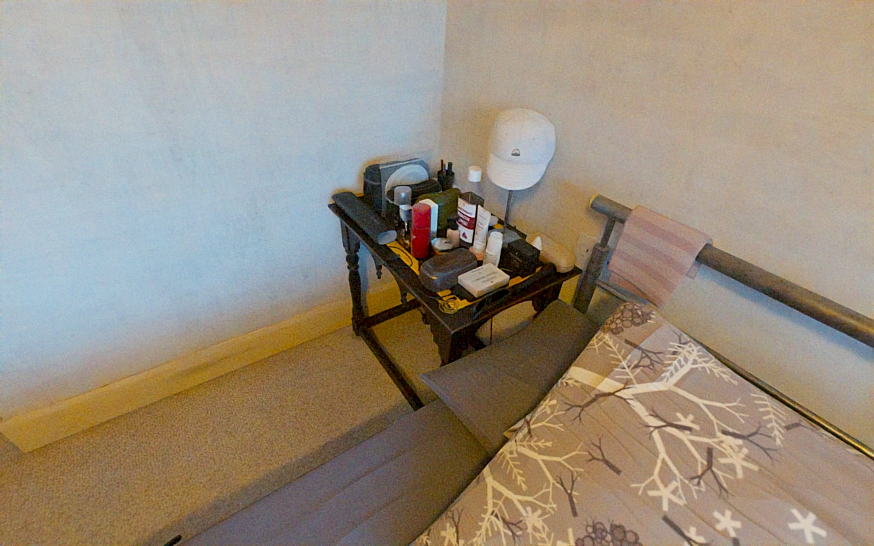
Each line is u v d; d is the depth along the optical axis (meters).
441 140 1.526
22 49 0.809
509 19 1.088
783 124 0.684
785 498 0.437
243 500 1.149
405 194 1.114
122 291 1.161
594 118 0.972
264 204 1.269
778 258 0.750
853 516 0.417
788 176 0.700
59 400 1.221
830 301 0.620
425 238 1.076
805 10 0.620
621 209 0.857
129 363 1.288
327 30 1.112
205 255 1.246
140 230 1.105
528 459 0.590
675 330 0.615
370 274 1.696
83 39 0.851
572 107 1.012
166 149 1.041
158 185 1.073
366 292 1.727
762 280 0.675
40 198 0.947
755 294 0.802
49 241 1.000
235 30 0.993
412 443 0.762
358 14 1.136
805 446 0.476
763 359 0.827
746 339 0.842
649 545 0.451
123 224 1.074
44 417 1.204
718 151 0.777
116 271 1.124
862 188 0.629
